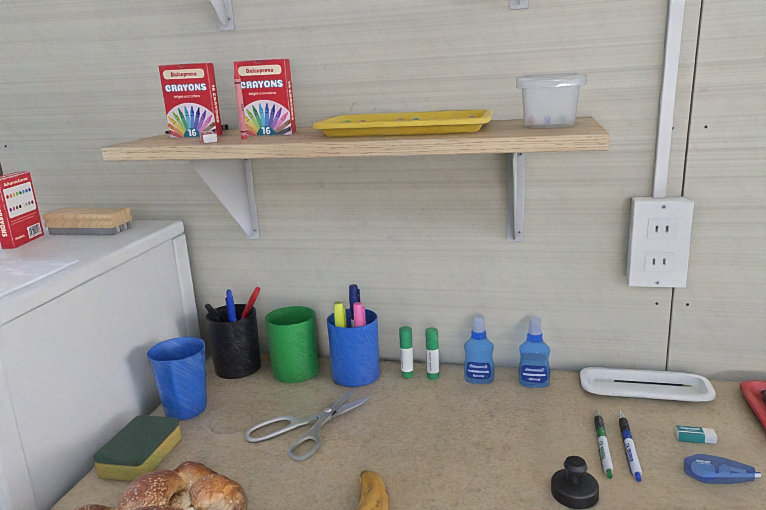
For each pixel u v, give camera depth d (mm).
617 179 866
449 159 909
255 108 837
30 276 746
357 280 1001
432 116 851
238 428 850
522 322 960
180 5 929
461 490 704
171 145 784
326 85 917
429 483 718
